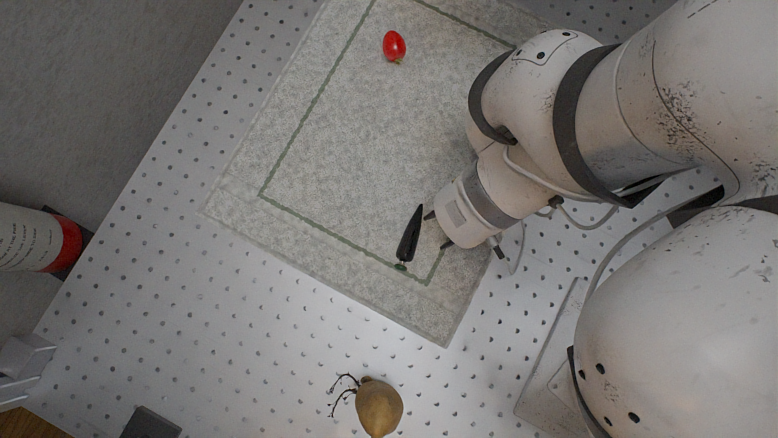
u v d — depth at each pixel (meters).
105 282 0.553
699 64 0.174
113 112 0.676
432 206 0.567
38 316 0.757
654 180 0.286
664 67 0.186
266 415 0.531
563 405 0.526
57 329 0.544
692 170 0.581
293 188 0.569
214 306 0.550
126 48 0.636
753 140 0.172
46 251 0.564
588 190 0.297
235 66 0.597
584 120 0.253
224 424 0.529
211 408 0.532
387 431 0.417
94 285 0.554
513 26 0.605
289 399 0.534
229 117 0.586
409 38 0.601
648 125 0.207
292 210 0.565
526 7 0.613
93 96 0.627
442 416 0.533
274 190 0.568
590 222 0.569
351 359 0.542
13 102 0.526
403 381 0.538
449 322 0.546
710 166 0.200
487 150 0.401
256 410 0.532
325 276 0.553
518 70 0.296
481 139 0.395
